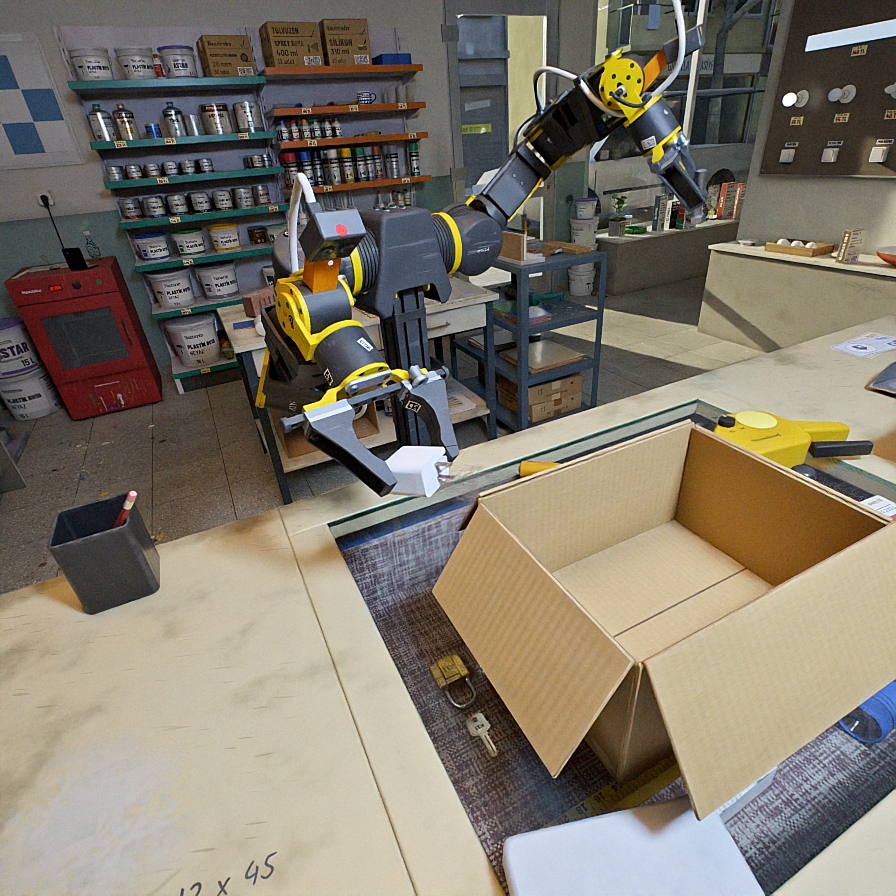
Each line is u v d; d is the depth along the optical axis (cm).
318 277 47.4
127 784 40.2
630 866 32.1
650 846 32.9
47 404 333.0
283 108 313.0
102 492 250.7
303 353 49.4
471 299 221.1
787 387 91.0
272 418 243.7
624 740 35.4
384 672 47.2
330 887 33.7
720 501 54.8
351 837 36.1
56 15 281.8
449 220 87.9
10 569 206.3
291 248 49.8
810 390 89.4
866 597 37.3
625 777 37.3
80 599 54.4
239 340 193.2
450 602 45.6
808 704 34.2
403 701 44.6
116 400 326.0
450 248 87.9
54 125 298.4
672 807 34.9
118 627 54.0
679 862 32.2
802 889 32.0
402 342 91.6
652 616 49.7
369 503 69.8
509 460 76.8
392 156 362.1
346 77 347.5
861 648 36.5
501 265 227.8
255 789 39.3
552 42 403.0
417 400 50.1
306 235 43.8
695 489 57.5
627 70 68.1
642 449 53.4
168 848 36.2
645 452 53.8
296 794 38.8
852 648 36.2
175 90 311.1
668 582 53.3
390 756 40.7
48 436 308.2
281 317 50.4
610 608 50.9
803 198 325.7
